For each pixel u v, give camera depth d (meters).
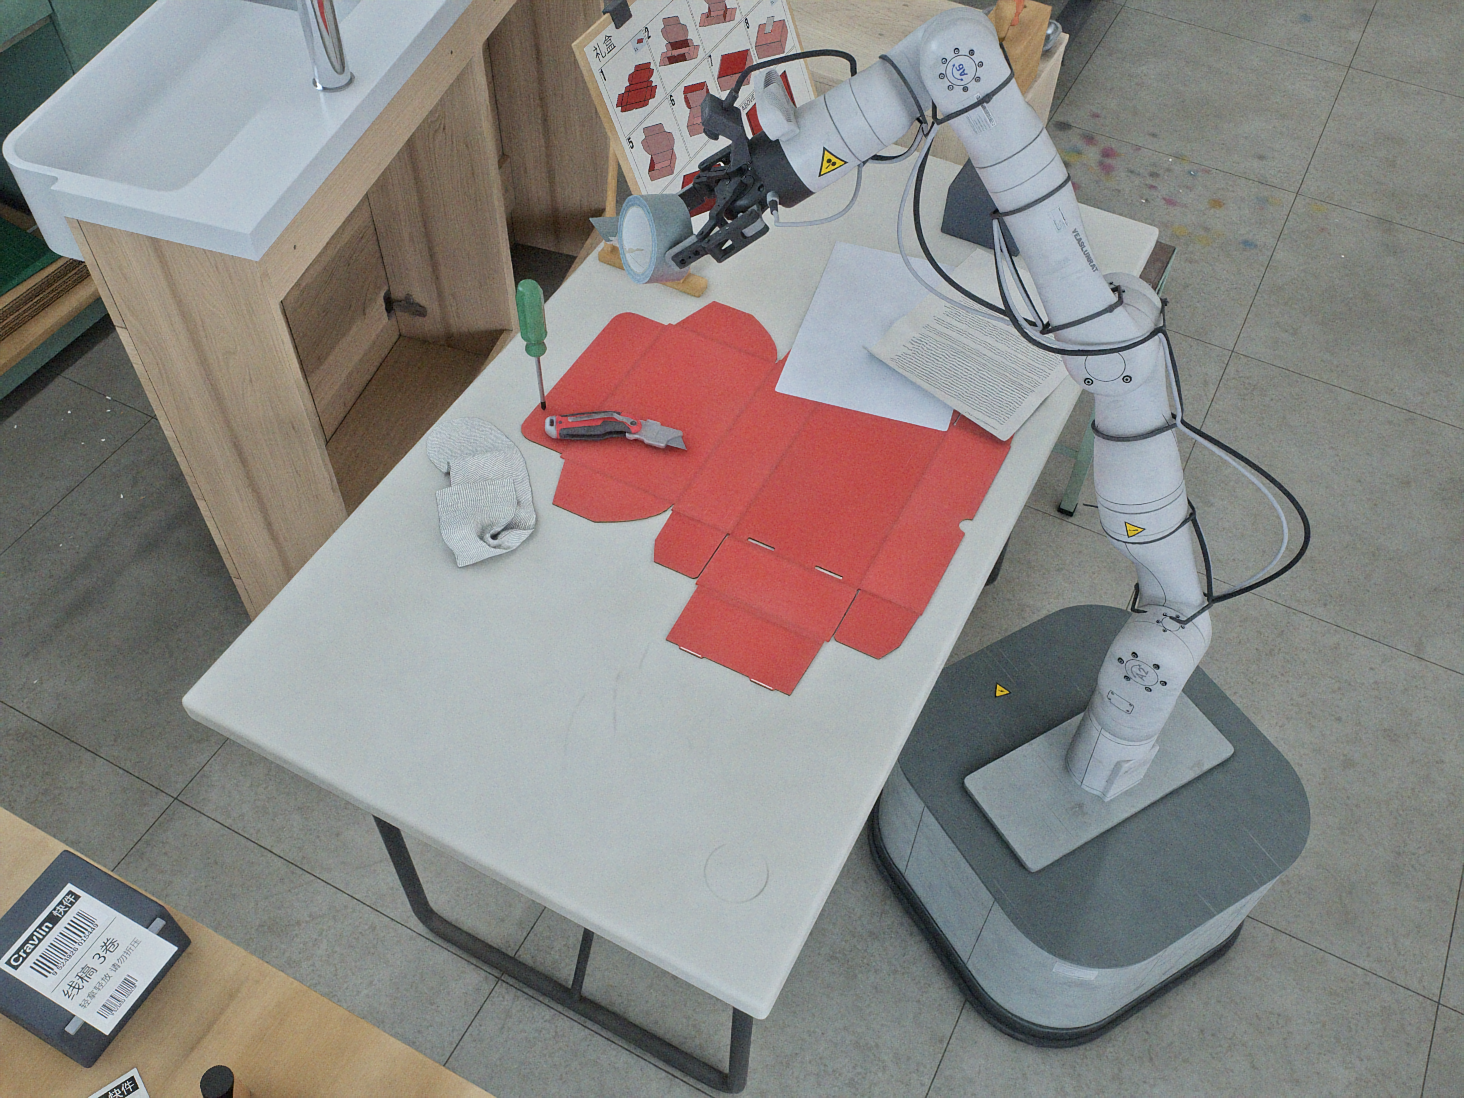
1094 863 1.675
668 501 1.458
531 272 2.815
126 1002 1.002
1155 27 3.470
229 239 1.495
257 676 1.310
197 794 2.039
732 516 1.446
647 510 1.449
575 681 1.314
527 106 2.586
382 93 1.687
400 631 1.347
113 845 1.984
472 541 1.378
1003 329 1.642
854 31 2.046
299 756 1.256
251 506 1.930
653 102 1.575
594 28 1.474
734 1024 1.537
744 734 1.280
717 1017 1.841
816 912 1.176
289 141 1.585
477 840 1.205
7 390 2.490
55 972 1.015
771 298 1.674
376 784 1.239
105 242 1.569
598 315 1.648
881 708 1.301
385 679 1.311
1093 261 1.210
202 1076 0.988
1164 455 1.354
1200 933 1.691
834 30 2.046
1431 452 2.538
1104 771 1.678
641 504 1.454
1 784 2.043
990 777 1.737
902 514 1.453
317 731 1.273
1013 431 1.533
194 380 1.730
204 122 1.794
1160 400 1.346
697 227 1.678
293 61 1.890
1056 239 1.202
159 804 2.027
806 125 1.184
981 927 1.728
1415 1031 1.848
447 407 2.336
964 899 1.742
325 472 1.802
